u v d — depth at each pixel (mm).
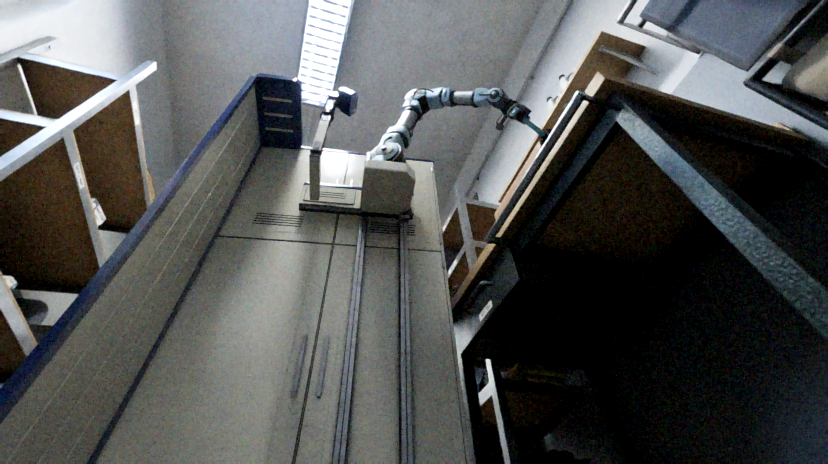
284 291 1040
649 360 1199
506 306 1036
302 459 759
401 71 2737
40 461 588
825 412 817
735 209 510
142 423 766
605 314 1089
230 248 1122
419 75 2764
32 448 573
